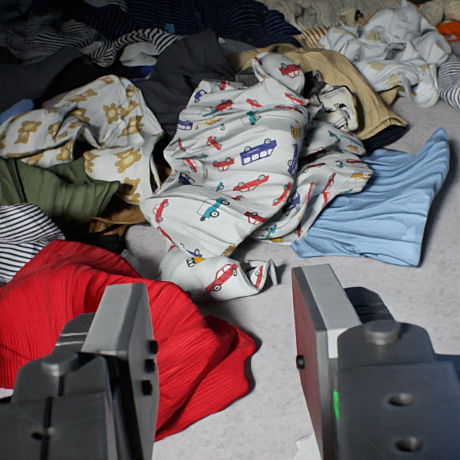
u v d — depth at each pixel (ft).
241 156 2.591
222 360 2.072
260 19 4.636
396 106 3.519
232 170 2.599
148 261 2.620
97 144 2.852
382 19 3.846
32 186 2.620
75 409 0.264
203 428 1.954
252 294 2.352
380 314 0.423
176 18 4.659
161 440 1.928
